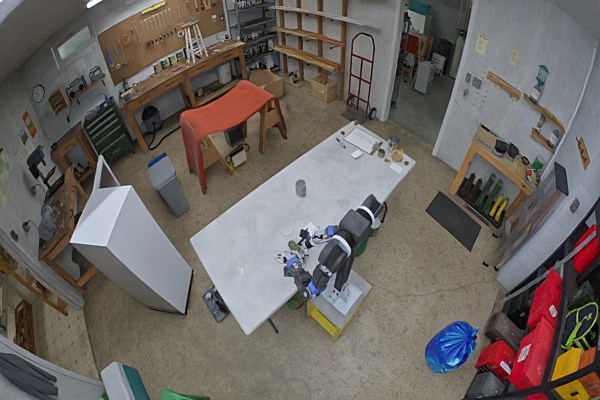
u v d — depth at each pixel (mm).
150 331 1789
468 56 1965
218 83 4238
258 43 4303
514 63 1532
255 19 4127
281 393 1536
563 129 1239
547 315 846
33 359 618
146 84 3063
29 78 1498
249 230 1582
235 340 1800
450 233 2308
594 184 696
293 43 4149
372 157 1963
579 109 986
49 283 1368
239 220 1634
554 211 1176
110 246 1045
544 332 792
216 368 1644
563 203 1042
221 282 1362
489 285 1886
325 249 939
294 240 1526
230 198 2739
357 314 1906
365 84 3437
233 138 3223
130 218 1259
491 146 1975
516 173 1733
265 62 4838
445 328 1577
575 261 820
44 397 492
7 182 978
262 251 1485
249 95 2816
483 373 1241
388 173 1846
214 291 2022
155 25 2887
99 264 1207
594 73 628
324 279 984
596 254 606
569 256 887
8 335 1116
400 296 1966
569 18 669
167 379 1536
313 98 4028
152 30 2900
